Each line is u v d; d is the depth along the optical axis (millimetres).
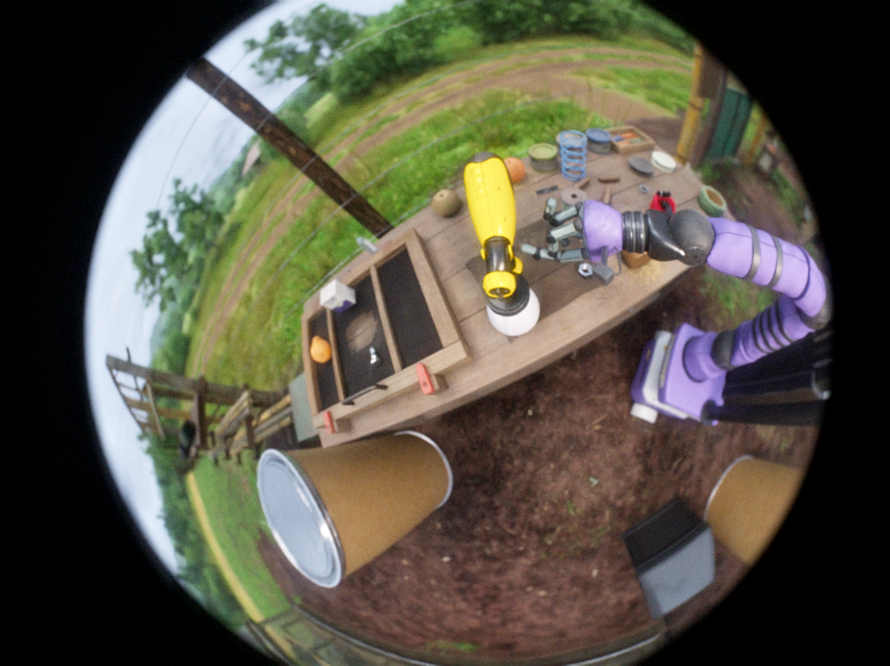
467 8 2112
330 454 717
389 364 546
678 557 301
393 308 627
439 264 609
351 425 584
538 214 541
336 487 566
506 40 3718
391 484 771
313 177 590
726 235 121
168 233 4882
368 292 638
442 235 634
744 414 230
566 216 281
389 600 995
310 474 538
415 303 563
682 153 615
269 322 2542
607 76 1655
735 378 352
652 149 444
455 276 580
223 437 1209
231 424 1090
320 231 2679
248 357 2669
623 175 472
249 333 2894
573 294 460
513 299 386
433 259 621
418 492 876
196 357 7262
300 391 1237
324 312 703
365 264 645
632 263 383
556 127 1518
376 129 3379
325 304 596
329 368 671
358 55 3036
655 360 765
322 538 413
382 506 655
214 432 1628
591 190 500
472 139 2011
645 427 885
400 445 1080
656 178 426
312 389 606
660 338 775
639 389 803
